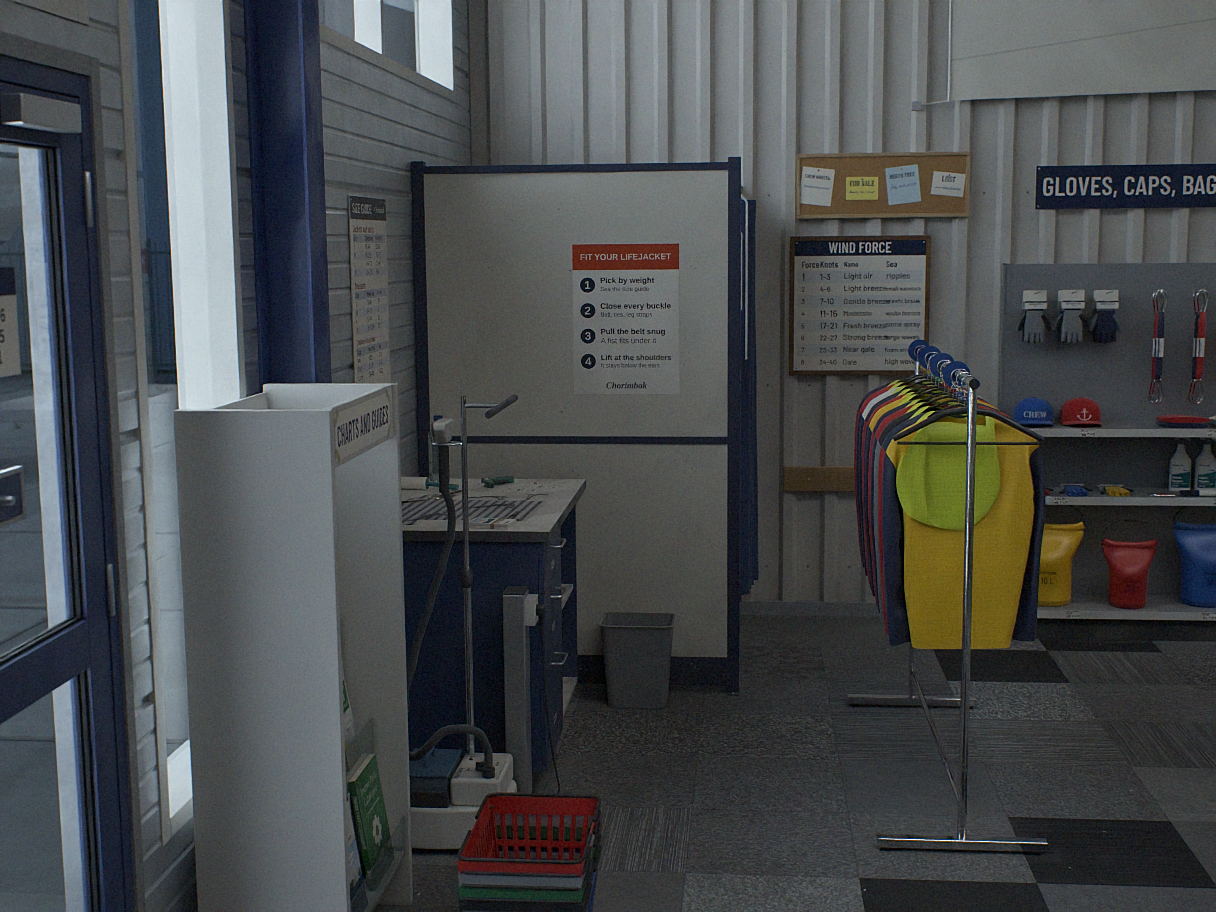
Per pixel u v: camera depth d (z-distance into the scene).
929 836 4.514
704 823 4.741
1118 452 7.056
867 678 6.296
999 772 5.170
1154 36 6.782
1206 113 6.892
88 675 3.098
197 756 3.490
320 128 4.145
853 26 6.983
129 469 3.269
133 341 3.286
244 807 3.497
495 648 4.906
